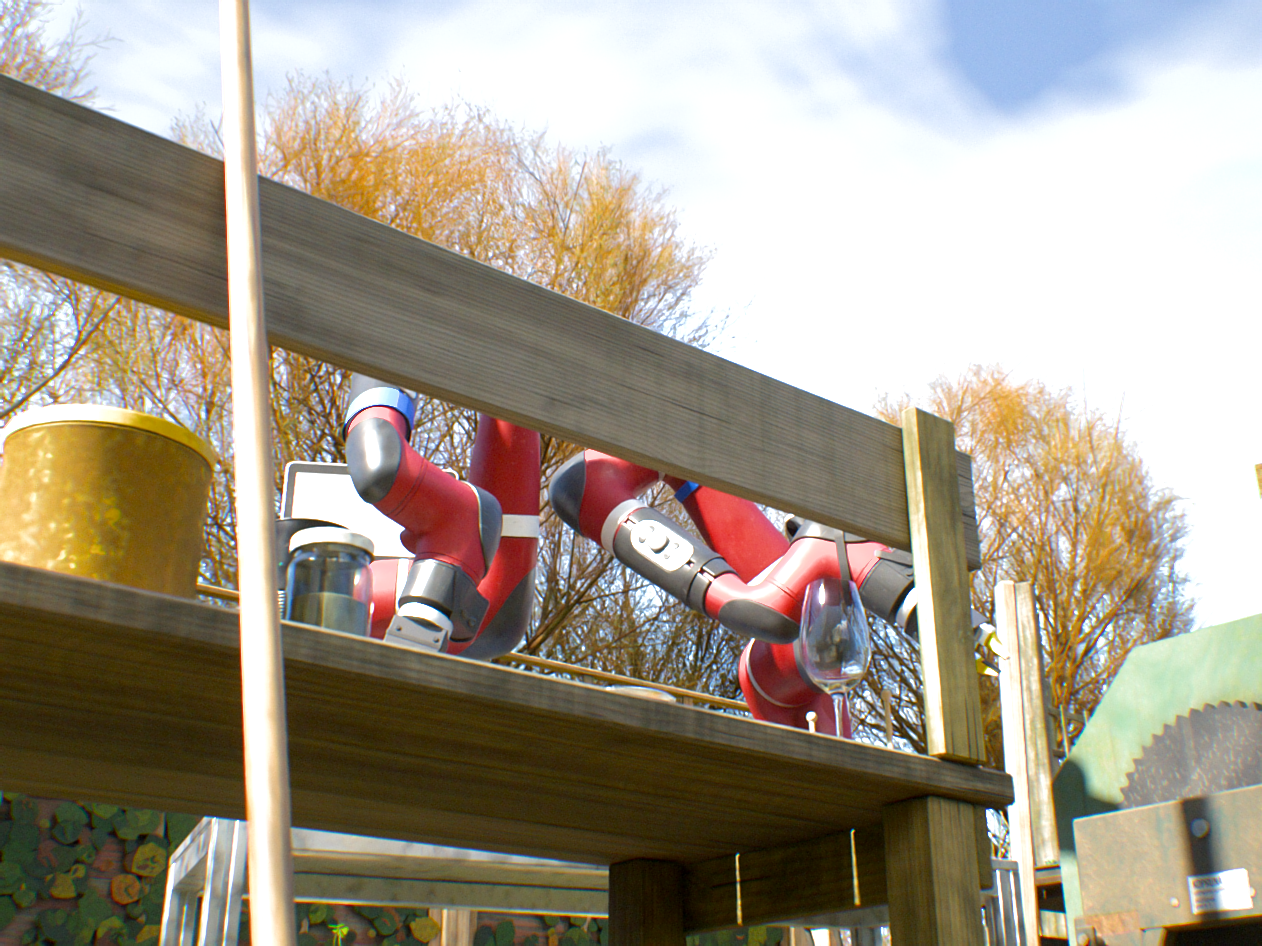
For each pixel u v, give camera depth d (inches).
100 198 44.88
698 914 72.79
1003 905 86.95
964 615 63.67
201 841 75.04
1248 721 72.45
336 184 878.84
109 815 144.27
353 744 52.34
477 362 52.20
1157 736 76.11
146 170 46.22
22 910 137.38
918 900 58.94
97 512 44.08
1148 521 1035.43
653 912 72.34
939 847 59.22
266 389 41.81
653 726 51.19
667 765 55.34
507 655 180.29
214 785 57.91
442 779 57.22
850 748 57.04
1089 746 80.31
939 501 65.17
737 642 1151.40
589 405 54.95
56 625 39.89
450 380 51.17
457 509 70.89
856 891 65.26
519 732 50.71
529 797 60.34
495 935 167.80
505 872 87.58
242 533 38.50
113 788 58.27
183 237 46.28
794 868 68.54
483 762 54.70
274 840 33.26
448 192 803.38
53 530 43.65
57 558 43.29
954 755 60.31
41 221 43.42
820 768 55.97
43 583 39.47
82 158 44.94
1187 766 74.37
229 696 46.36
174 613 41.52
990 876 60.61
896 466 65.53
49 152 44.30
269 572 37.79
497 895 90.89
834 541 78.57
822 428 63.13
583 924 174.87
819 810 63.15
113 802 60.66
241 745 52.10
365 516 88.06
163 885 145.38
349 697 46.56
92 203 44.66
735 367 60.84
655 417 56.95
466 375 51.69
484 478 83.14
